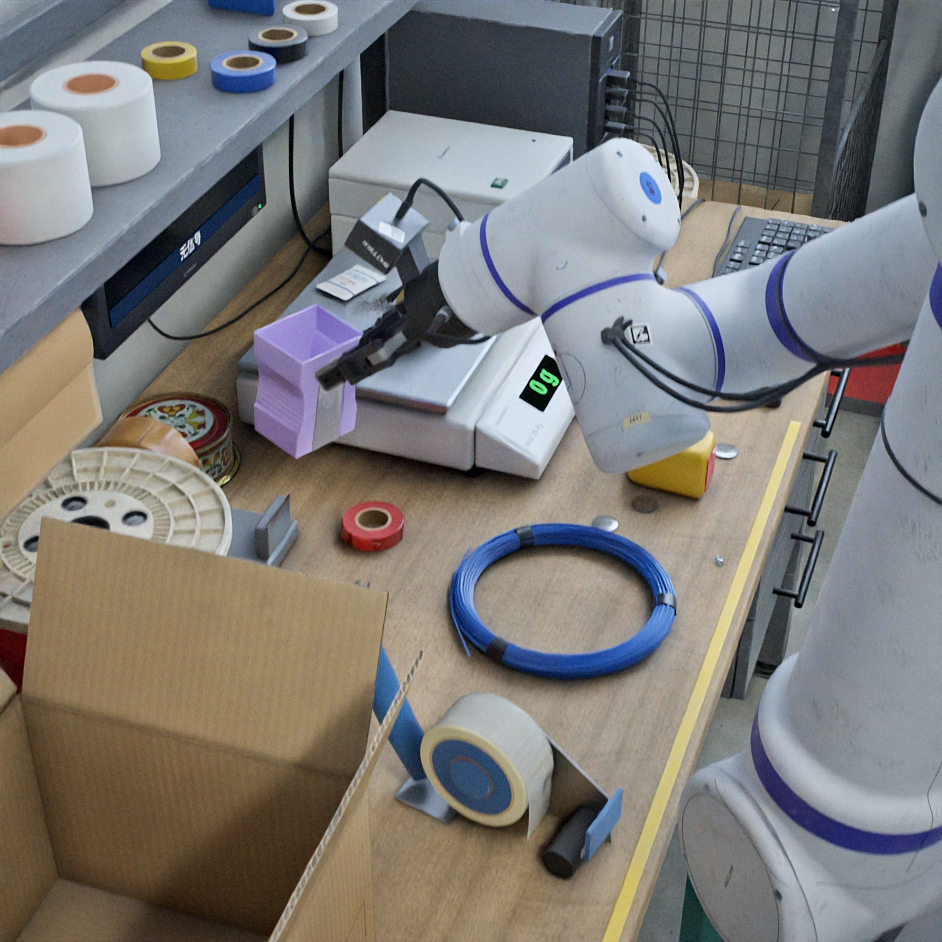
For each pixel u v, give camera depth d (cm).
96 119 130.1
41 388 129.3
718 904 121.9
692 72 386.4
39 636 118.1
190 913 127.5
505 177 199.1
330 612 111.5
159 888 126.9
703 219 226.4
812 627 106.2
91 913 127.8
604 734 144.6
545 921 127.9
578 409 131.1
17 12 155.6
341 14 166.2
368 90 232.6
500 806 131.4
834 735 105.8
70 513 141.6
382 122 212.6
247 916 125.2
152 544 114.8
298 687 112.7
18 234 124.4
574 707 147.4
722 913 121.6
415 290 140.8
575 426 184.5
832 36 369.8
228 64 151.6
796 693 109.1
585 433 131.1
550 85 213.8
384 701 134.9
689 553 165.7
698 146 396.3
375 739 96.9
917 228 110.0
